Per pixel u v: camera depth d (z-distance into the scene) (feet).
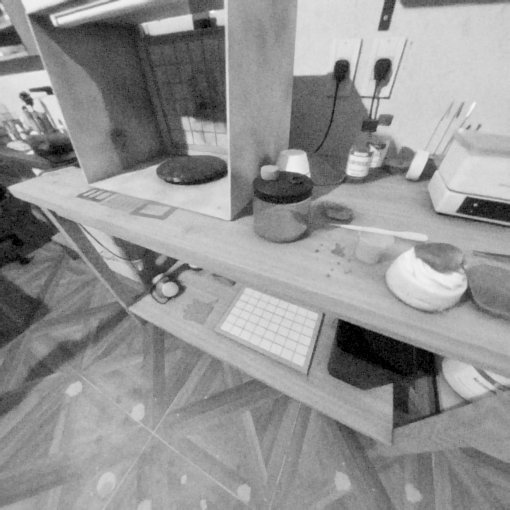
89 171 1.770
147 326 3.607
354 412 2.139
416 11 1.410
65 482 2.192
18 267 4.845
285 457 2.312
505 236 1.103
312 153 2.158
